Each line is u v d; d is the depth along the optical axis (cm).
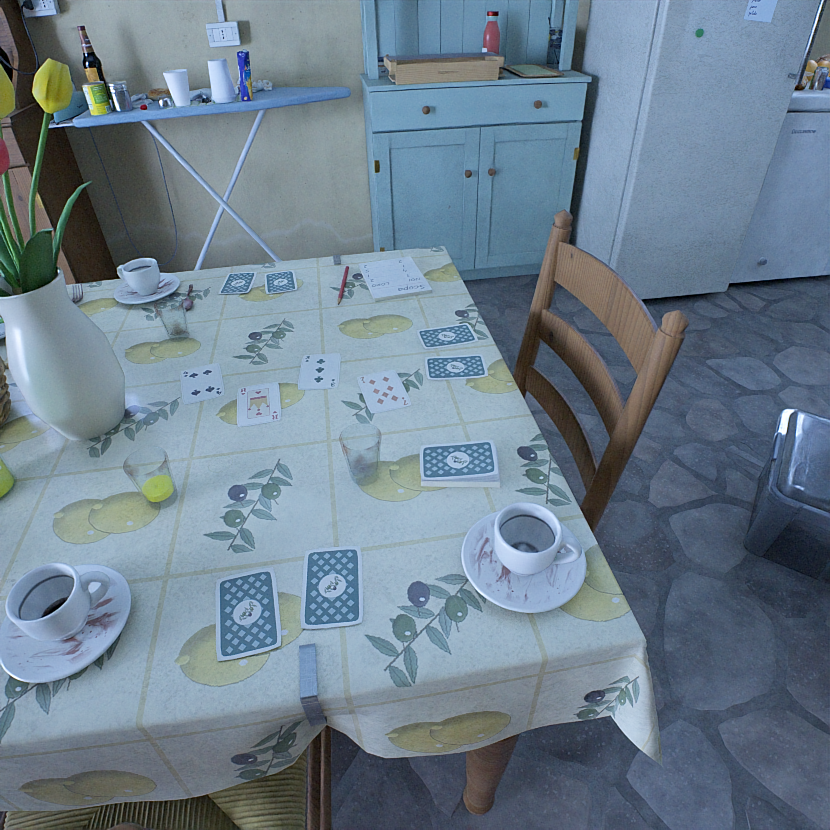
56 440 69.1
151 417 72.2
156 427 70.6
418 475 62.9
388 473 63.3
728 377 201.7
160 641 47.8
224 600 50.9
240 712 43.4
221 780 50.2
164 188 243.9
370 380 77.1
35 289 58.1
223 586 52.0
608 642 46.9
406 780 103.9
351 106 235.7
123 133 226.8
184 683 44.9
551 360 212.5
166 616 49.7
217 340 86.7
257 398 74.5
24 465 65.6
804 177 221.8
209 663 46.2
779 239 239.5
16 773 44.5
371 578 52.6
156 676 45.3
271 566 53.8
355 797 101.7
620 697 53.0
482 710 49.6
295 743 51.0
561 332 90.9
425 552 54.7
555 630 47.9
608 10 201.4
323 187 255.9
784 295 249.9
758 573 136.7
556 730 110.1
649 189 207.3
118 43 206.2
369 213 267.3
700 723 109.9
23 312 57.5
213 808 63.3
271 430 69.6
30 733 41.6
